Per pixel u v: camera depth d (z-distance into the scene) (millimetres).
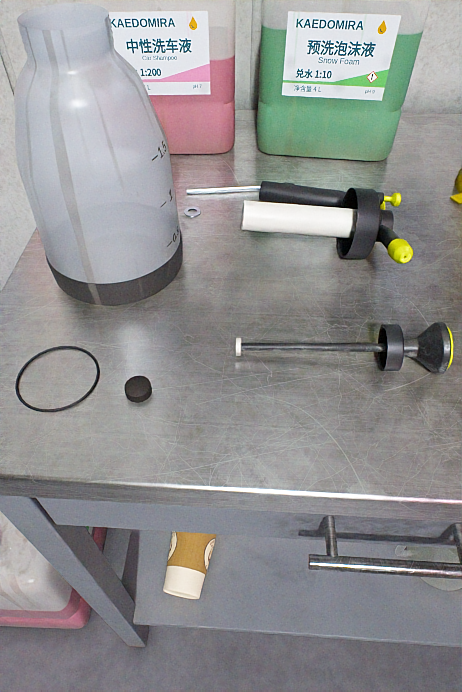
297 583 896
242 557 928
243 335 425
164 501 351
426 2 492
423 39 667
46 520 458
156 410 373
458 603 872
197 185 591
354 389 385
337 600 877
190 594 831
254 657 987
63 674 970
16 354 412
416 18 499
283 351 412
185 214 547
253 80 726
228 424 365
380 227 452
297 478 335
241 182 595
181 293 462
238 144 660
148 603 876
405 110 741
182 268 486
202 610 867
